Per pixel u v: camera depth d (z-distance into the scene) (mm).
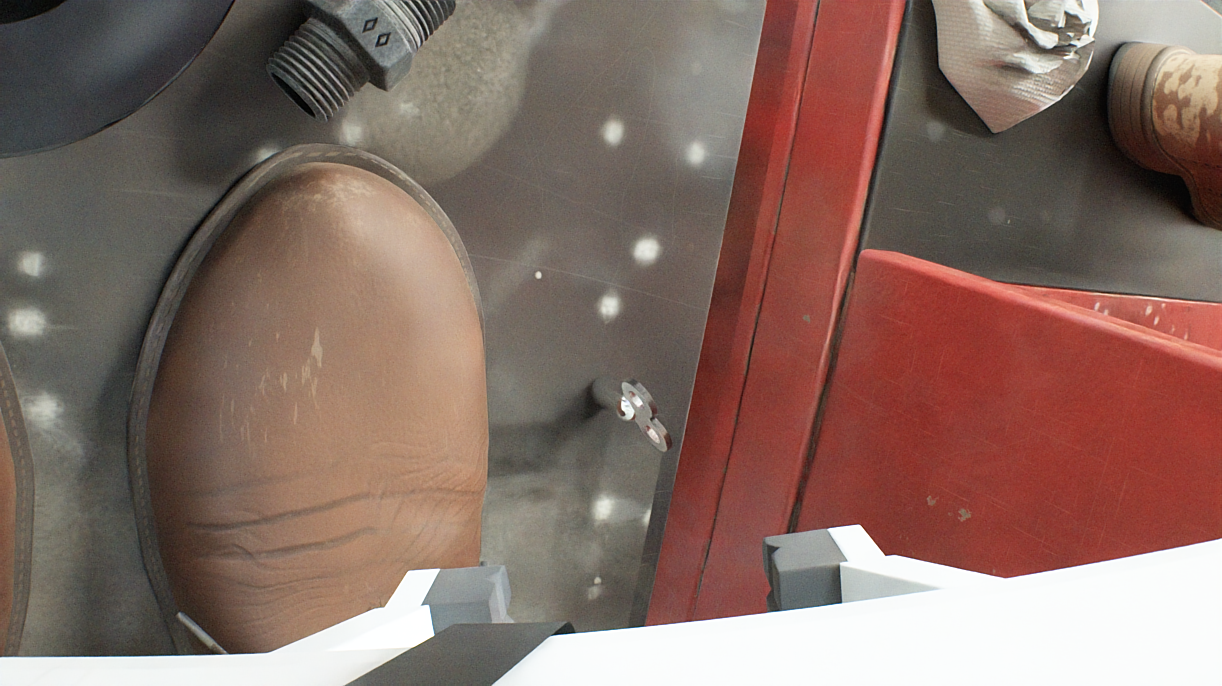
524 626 87
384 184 226
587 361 298
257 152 221
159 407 209
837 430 378
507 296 275
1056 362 297
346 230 209
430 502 229
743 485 425
